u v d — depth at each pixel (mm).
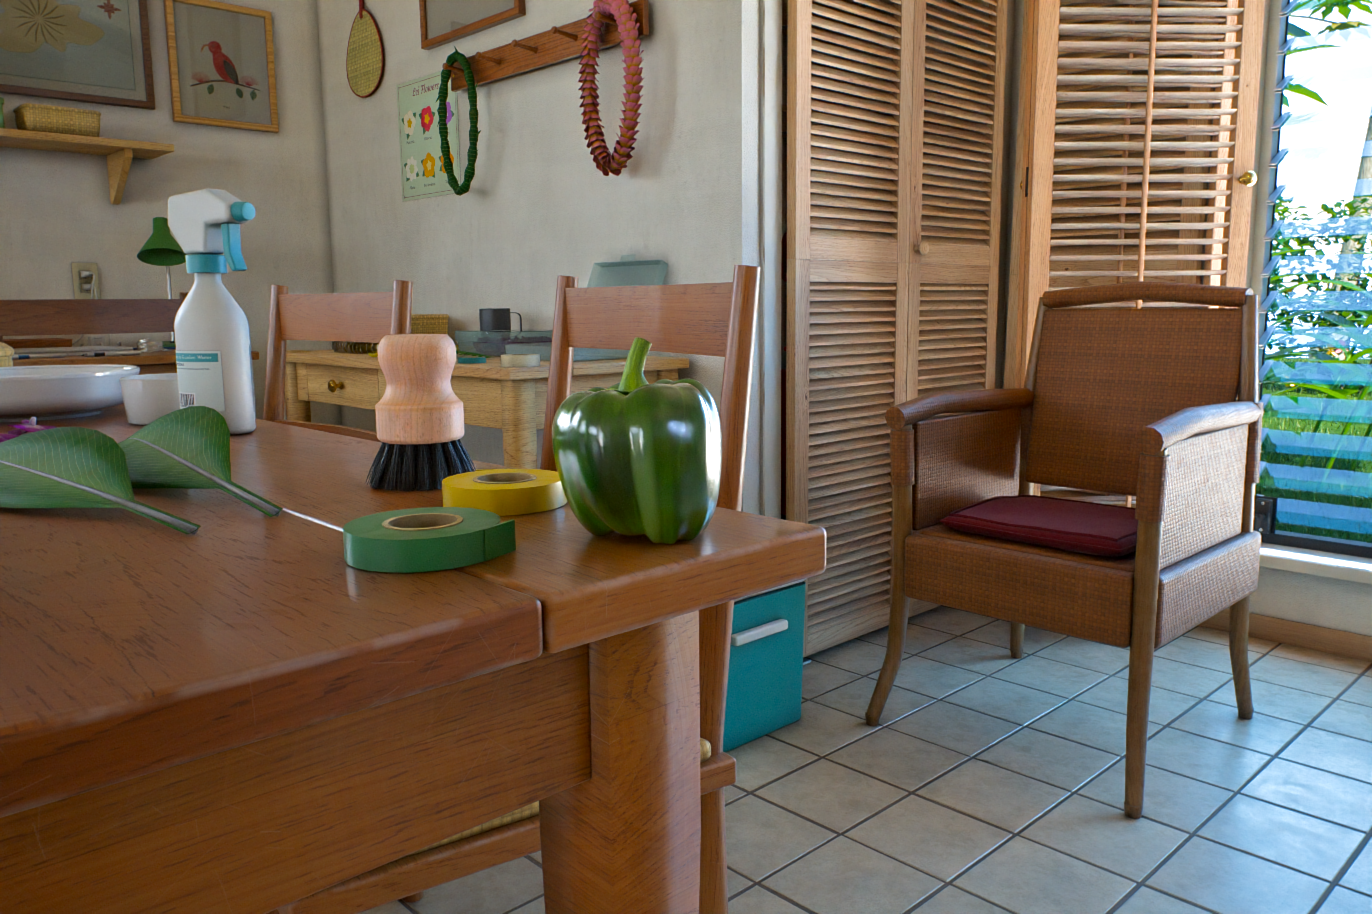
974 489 2234
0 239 3009
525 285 2860
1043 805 1768
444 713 451
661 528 489
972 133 2794
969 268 2814
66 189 3113
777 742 2031
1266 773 1879
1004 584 1901
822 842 1655
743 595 494
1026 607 1873
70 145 2976
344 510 588
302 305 1601
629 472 479
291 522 557
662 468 477
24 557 484
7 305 2038
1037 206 2370
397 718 435
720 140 2267
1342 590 2490
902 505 2056
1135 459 2164
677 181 2378
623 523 490
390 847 438
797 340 2340
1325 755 1951
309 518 575
